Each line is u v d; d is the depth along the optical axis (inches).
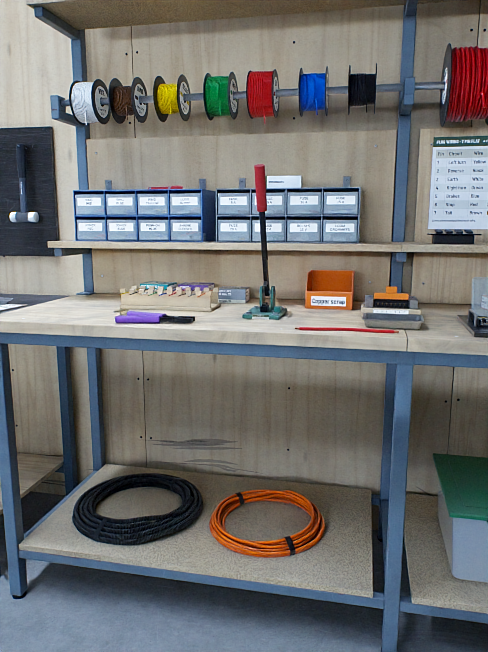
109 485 80.86
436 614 59.01
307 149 75.13
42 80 83.78
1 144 86.20
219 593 71.37
